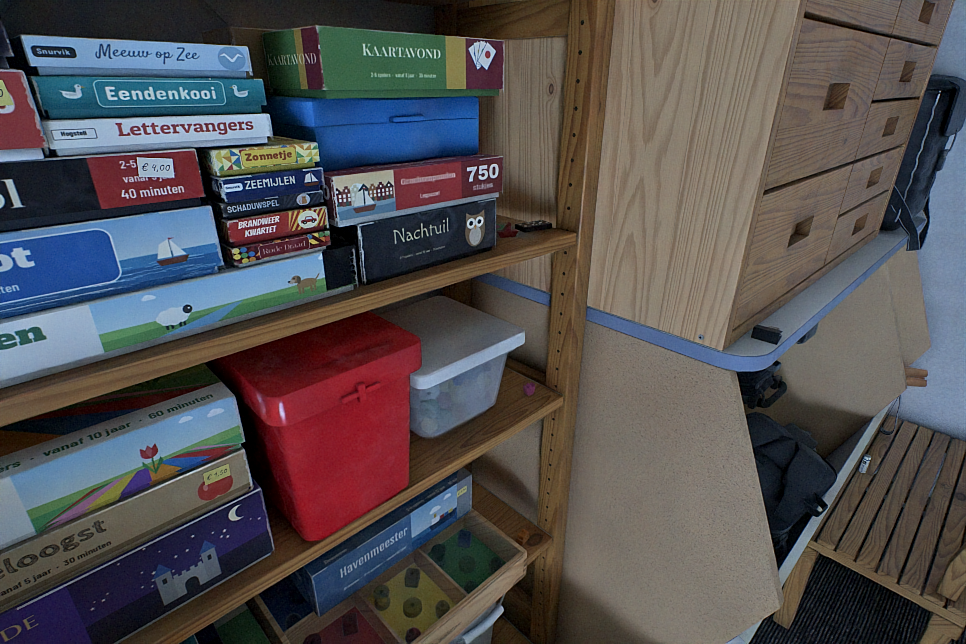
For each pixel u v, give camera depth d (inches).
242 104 15.88
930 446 55.97
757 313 28.84
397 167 20.60
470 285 38.72
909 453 54.85
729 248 24.68
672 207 26.11
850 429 52.60
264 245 17.52
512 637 44.67
